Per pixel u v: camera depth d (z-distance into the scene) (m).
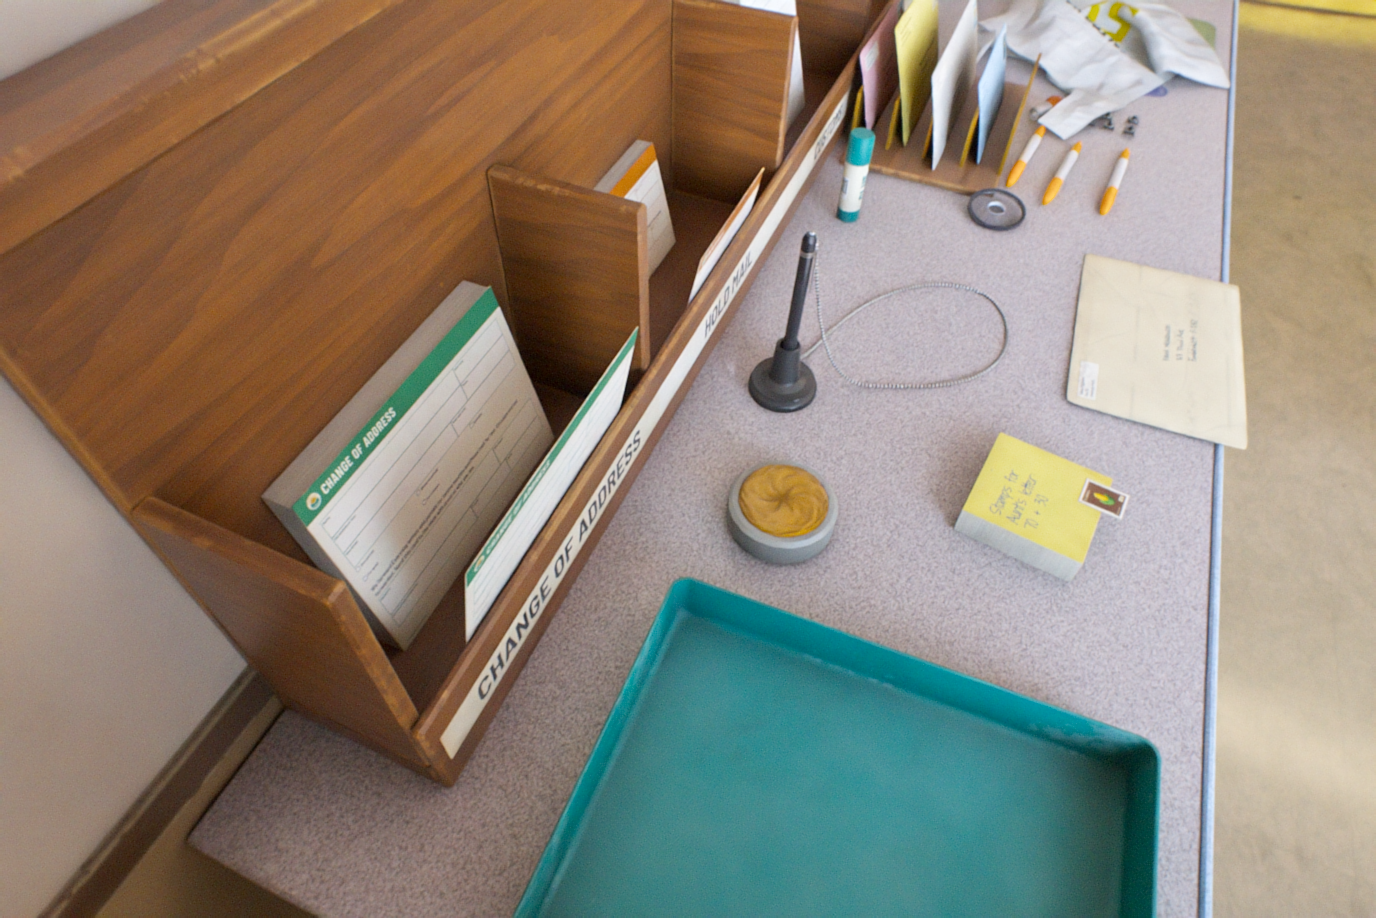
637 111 0.736
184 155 0.344
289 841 0.493
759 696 0.551
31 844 0.398
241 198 0.377
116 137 0.278
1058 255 0.857
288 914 0.639
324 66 0.397
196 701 0.470
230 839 0.493
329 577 0.353
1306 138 2.849
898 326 0.786
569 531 0.562
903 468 0.677
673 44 0.755
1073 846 0.492
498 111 0.541
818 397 0.727
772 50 0.722
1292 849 1.404
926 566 0.619
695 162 0.834
